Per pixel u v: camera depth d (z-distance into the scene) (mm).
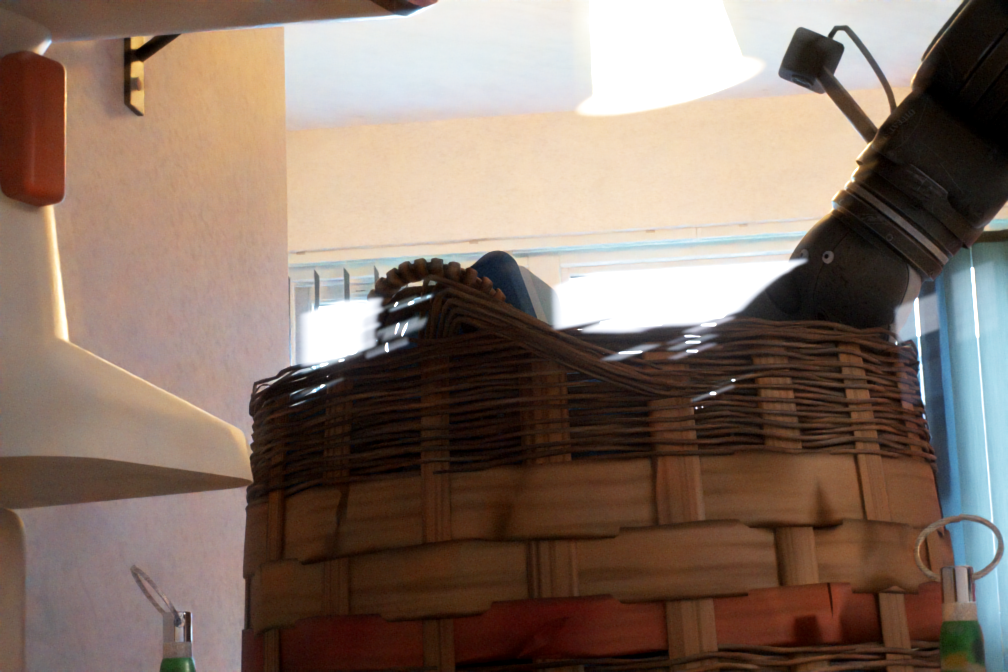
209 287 1219
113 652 1000
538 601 758
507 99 5131
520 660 797
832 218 915
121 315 1043
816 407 804
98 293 1008
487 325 789
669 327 785
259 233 1354
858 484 808
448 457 783
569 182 5217
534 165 5238
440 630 769
